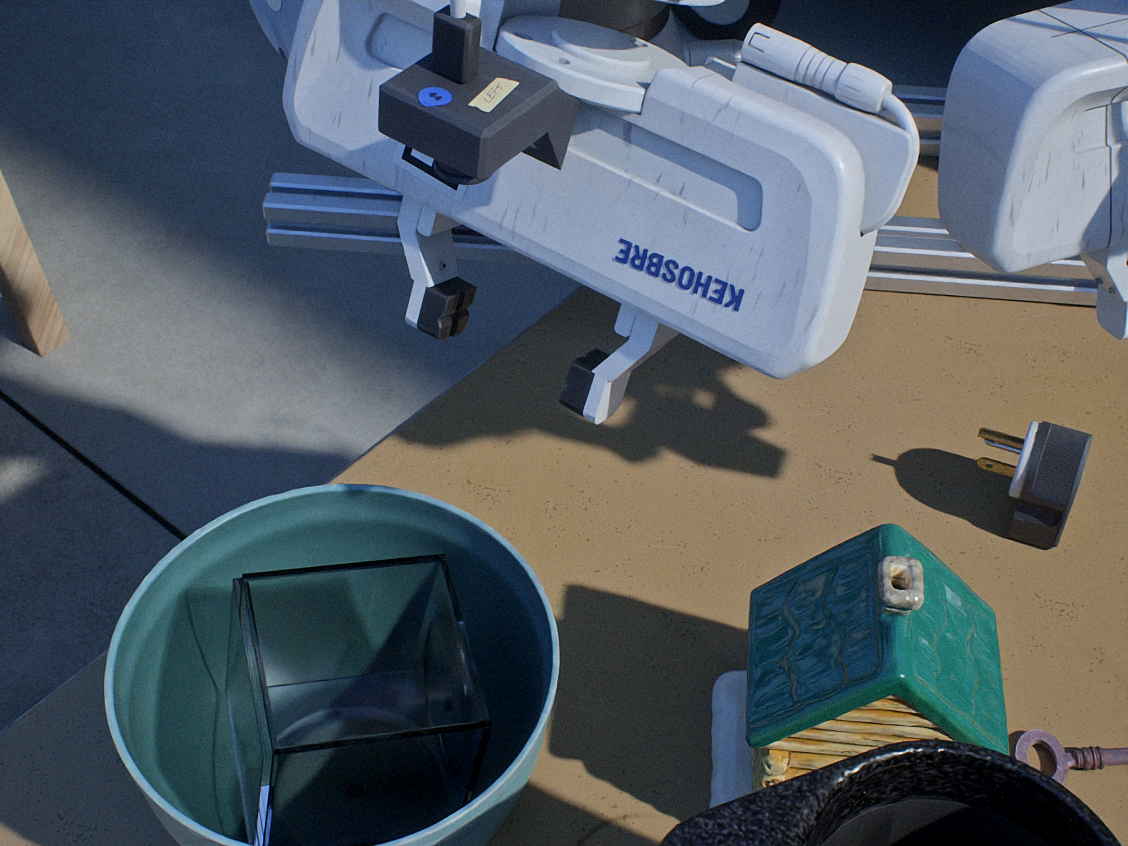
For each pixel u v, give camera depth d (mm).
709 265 479
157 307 1959
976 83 532
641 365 838
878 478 785
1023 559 751
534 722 615
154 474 1773
